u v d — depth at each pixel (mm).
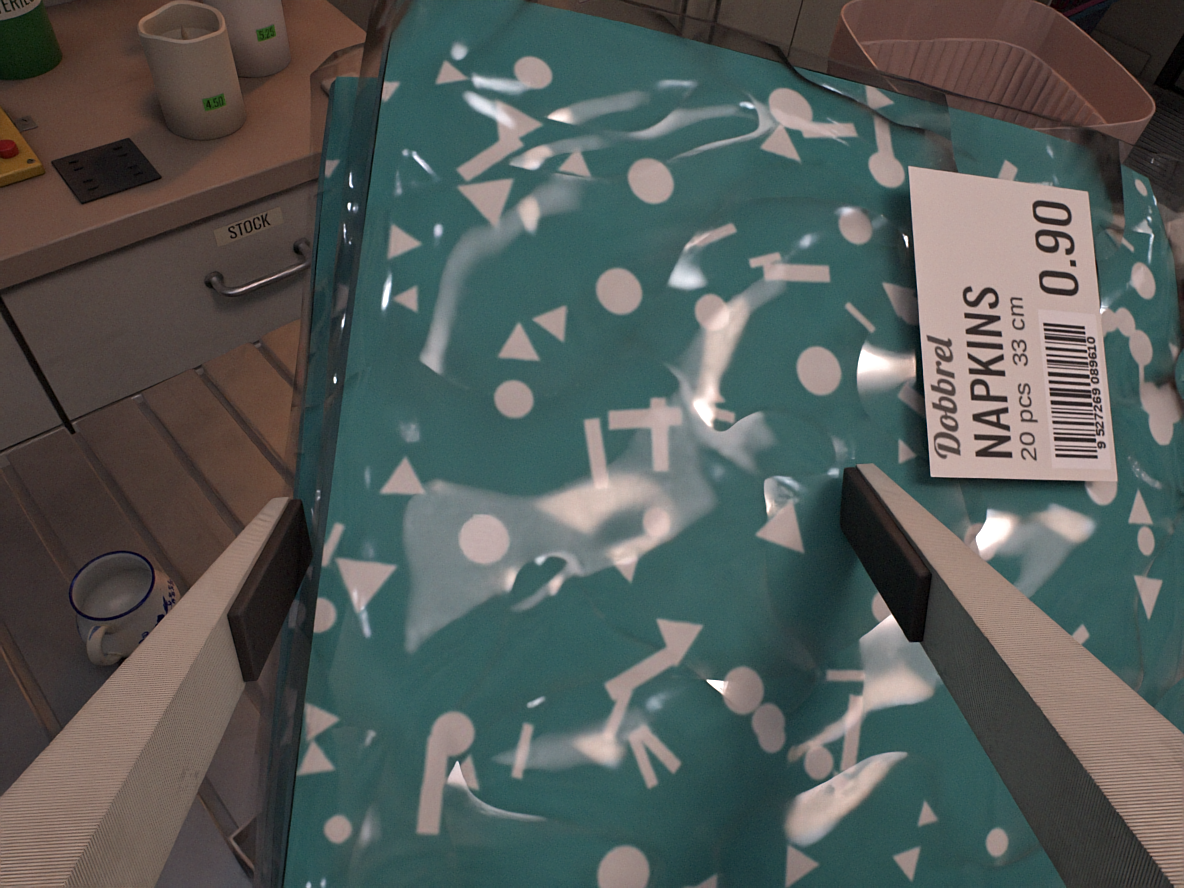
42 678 647
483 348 138
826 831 140
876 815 143
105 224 776
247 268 918
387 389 135
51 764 91
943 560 117
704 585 141
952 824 147
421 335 137
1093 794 82
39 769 90
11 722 625
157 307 880
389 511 132
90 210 784
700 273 150
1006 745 99
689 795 135
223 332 951
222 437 795
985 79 819
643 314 145
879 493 136
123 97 898
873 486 138
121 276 834
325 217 168
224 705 114
